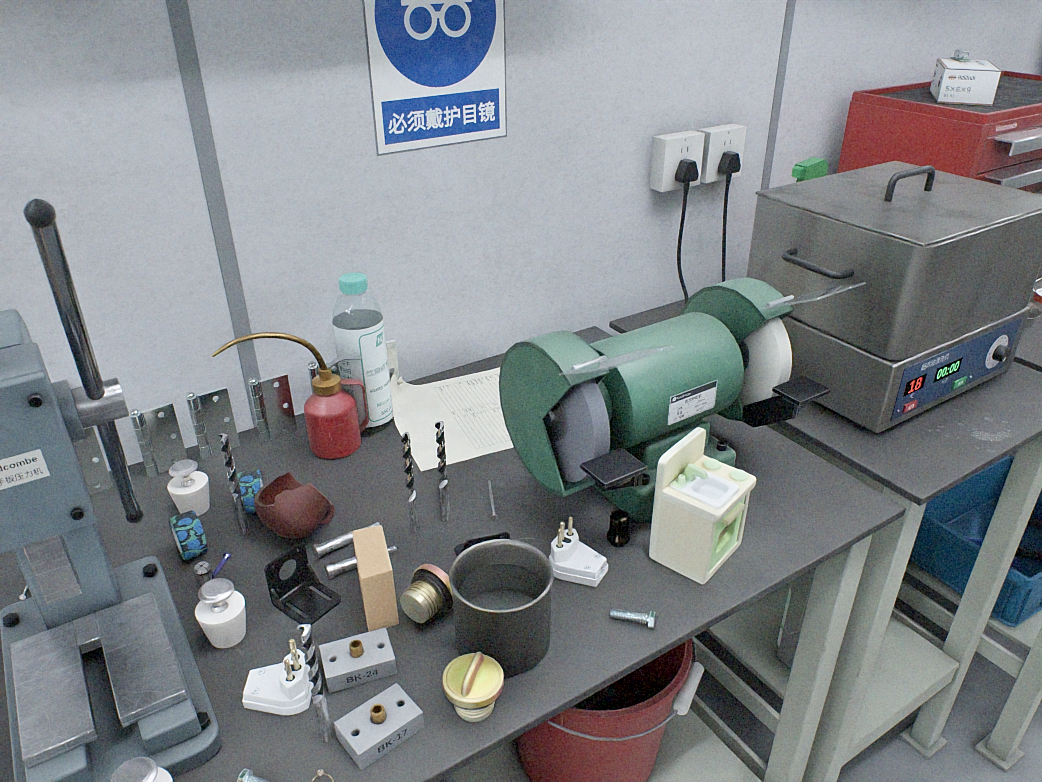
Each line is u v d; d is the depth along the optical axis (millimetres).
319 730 650
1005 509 1245
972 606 1345
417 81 1040
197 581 820
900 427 1065
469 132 1113
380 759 640
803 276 1057
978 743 1528
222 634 728
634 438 845
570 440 825
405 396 1141
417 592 746
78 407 589
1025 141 1300
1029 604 1465
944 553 1551
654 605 786
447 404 1126
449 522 901
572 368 761
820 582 985
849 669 1137
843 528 885
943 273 946
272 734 661
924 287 935
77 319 521
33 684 643
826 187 1105
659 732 1130
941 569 1567
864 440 1039
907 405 1032
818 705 1087
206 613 730
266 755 644
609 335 1318
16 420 515
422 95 1052
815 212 1016
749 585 809
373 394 1030
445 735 659
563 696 693
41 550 585
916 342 981
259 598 799
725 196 1387
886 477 967
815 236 1023
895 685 1358
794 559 842
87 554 697
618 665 722
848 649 1127
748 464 994
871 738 1304
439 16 1019
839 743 1208
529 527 892
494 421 1085
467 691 646
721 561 829
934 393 1067
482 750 650
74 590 613
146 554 857
